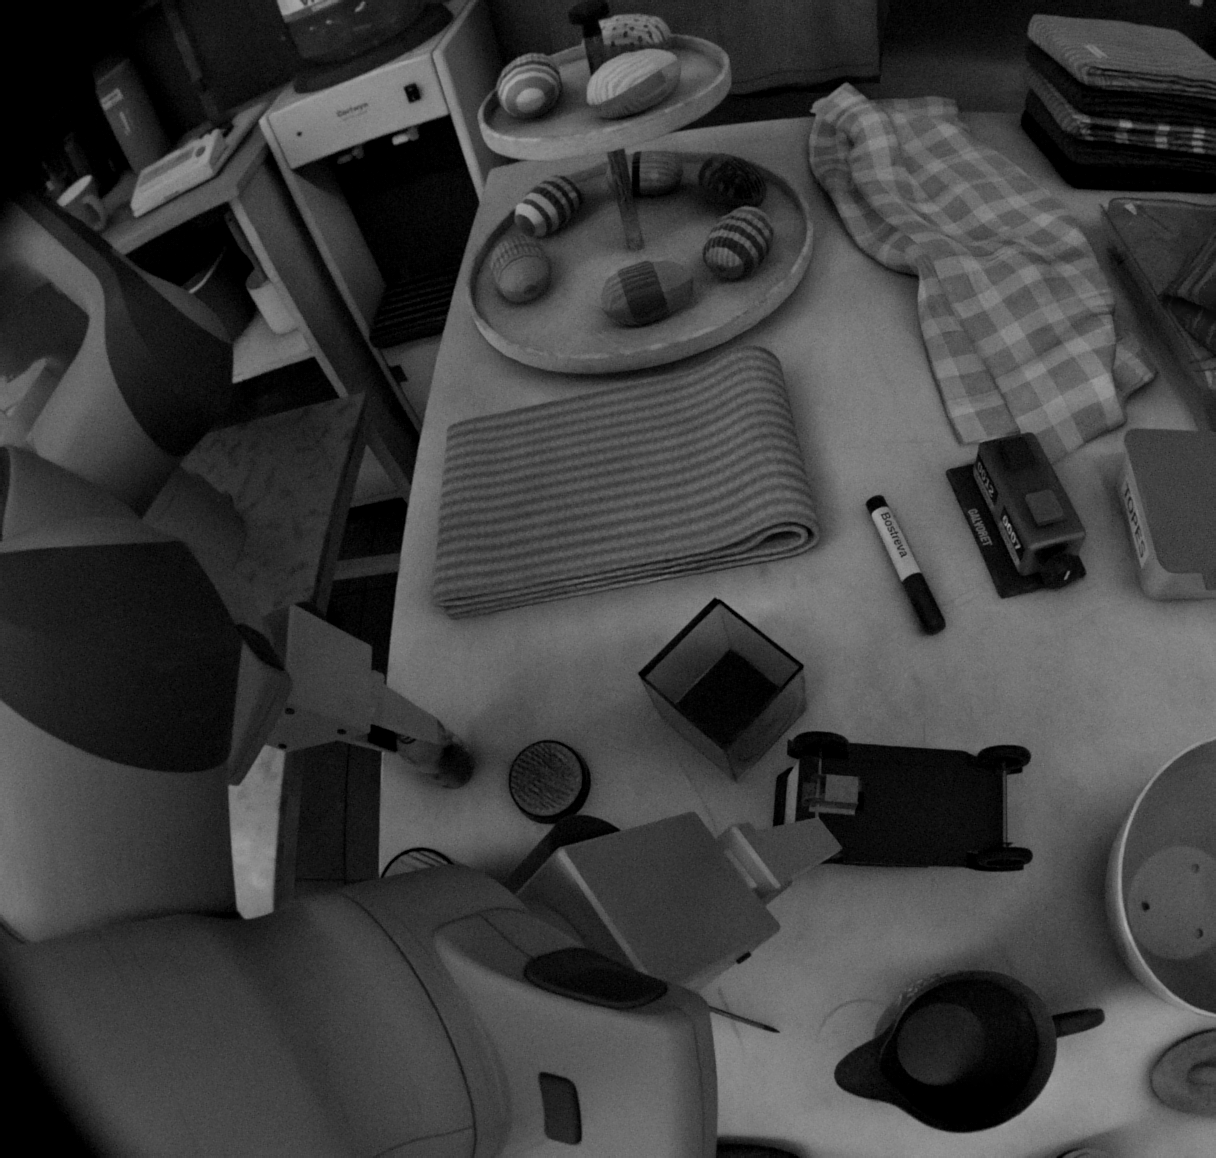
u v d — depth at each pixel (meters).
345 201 1.118
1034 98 0.911
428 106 0.898
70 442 0.264
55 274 0.259
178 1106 0.092
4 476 0.200
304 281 1.072
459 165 1.127
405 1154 0.138
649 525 0.645
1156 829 0.520
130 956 0.110
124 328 0.264
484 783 0.582
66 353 0.516
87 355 0.264
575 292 0.782
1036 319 0.725
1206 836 0.524
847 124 0.877
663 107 0.609
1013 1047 0.456
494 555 0.638
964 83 1.295
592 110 0.617
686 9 0.905
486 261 0.824
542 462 0.681
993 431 0.705
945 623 0.618
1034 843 0.547
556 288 0.788
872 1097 0.367
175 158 0.805
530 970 0.171
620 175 0.718
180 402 0.297
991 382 0.730
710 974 0.254
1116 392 0.685
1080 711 0.591
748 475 0.638
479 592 0.619
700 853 0.280
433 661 0.631
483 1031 0.164
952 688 0.605
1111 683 0.600
